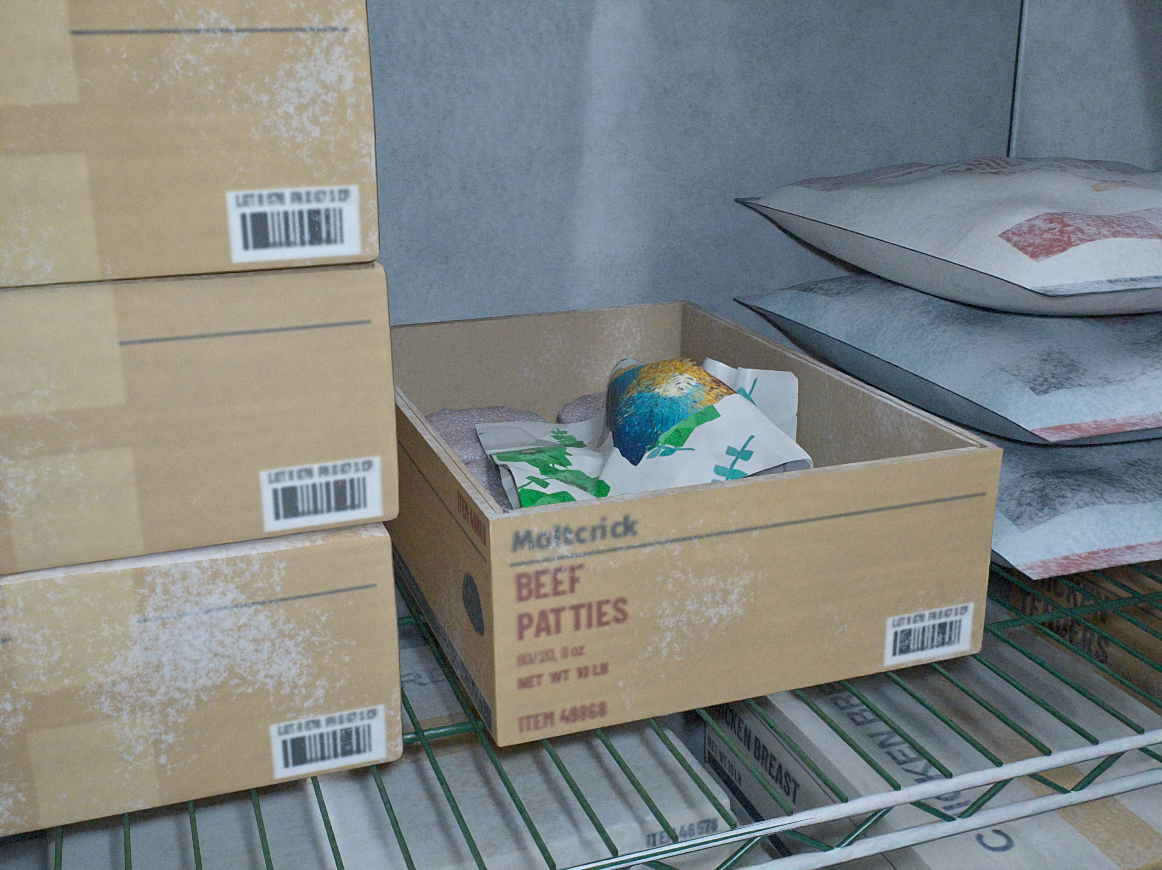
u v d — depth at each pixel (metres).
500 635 0.612
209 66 0.500
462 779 0.821
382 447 0.577
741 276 1.110
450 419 0.939
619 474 0.774
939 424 0.726
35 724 0.552
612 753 0.629
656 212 1.067
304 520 0.574
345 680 0.597
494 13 0.976
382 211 0.990
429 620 0.751
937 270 0.798
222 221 0.519
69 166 0.494
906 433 0.749
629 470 0.770
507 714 0.626
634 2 1.010
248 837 0.765
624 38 1.016
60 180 0.495
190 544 0.559
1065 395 0.740
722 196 1.083
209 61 0.500
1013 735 0.977
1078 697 1.031
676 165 1.061
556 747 0.855
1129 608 1.094
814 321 0.959
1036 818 0.877
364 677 0.599
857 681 1.058
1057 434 0.714
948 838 0.859
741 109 1.066
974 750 0.958
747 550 0.646
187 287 0.528
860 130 1.109
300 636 0.582
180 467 0.547
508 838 0.763
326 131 0.523
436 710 0.902
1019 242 0.741
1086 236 0.728
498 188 1.016
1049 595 1.185
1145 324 0.826
